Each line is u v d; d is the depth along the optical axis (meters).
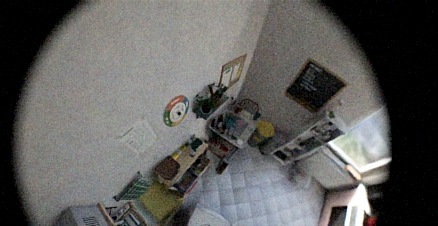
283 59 1.131
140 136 0.707
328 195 1.755
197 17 0.436
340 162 1.394
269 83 1.505
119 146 0.603
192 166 1.708
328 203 1.641
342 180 1.397
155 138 0.860
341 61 0.669
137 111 0.570
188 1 0.338
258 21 0.852
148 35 0.351
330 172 1.535
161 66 0.507
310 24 0.649
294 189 1.972
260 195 1.939
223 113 1.870
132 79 0.434
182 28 0.433
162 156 1.145
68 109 0.283
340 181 1.445
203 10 0.422
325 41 0.664
